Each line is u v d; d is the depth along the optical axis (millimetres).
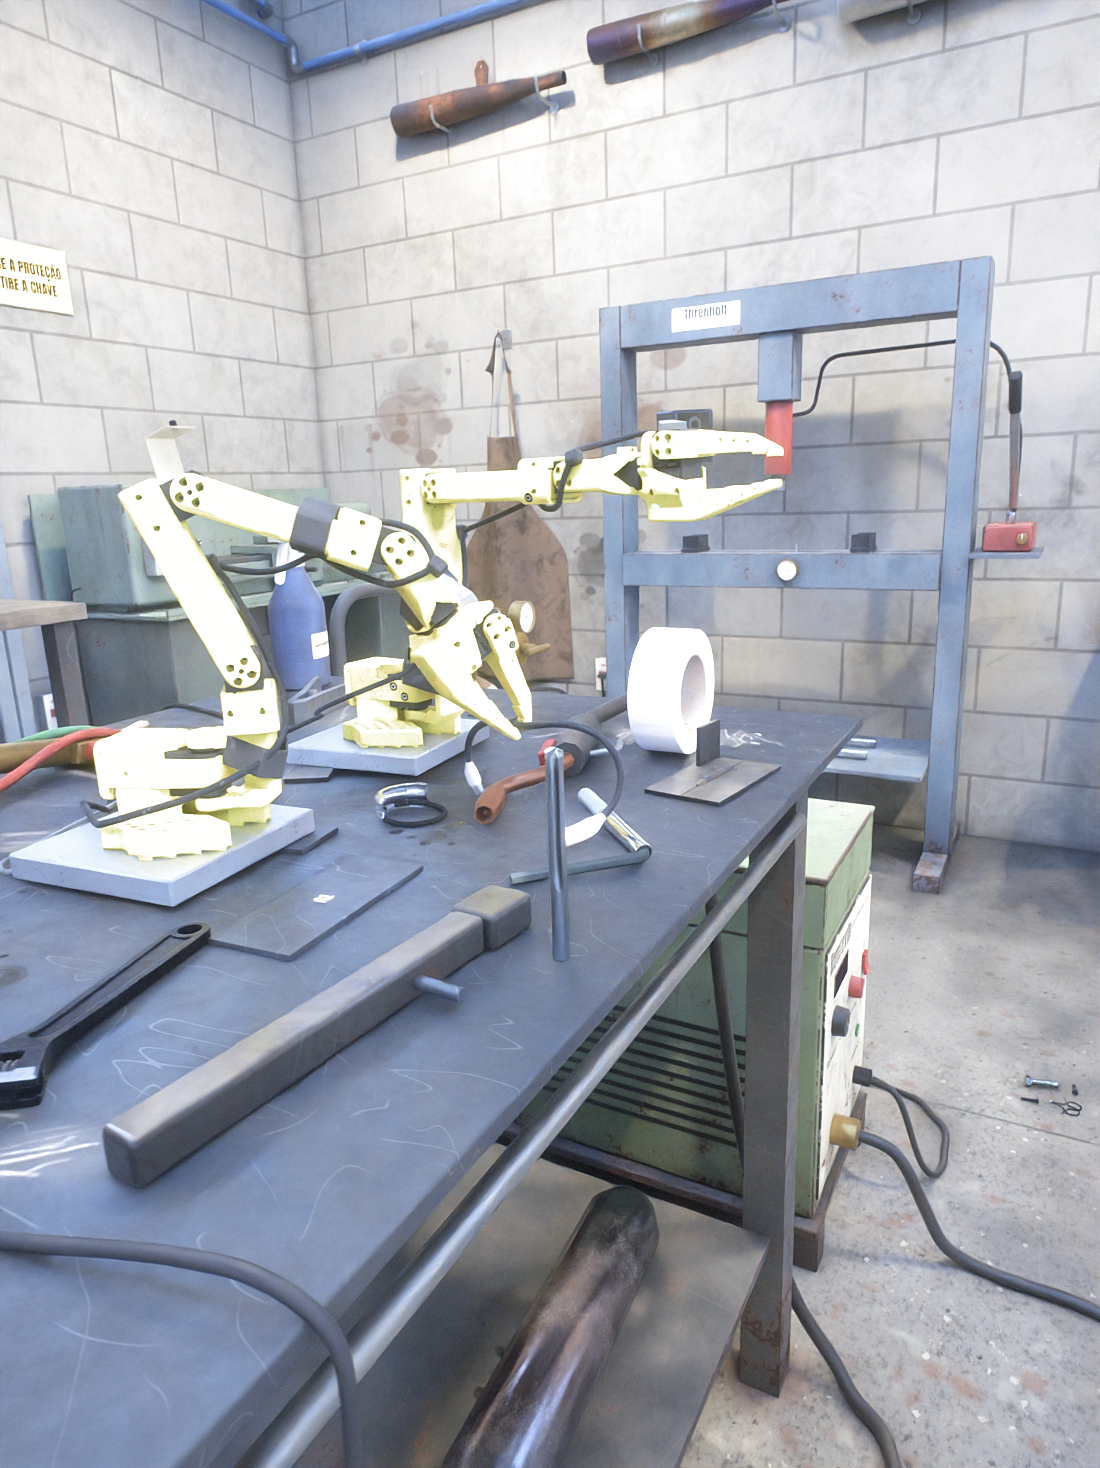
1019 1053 1863
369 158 3449
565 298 3217
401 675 870
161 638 2654
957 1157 1585
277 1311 302
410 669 865
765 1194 1119
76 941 565
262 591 3163
